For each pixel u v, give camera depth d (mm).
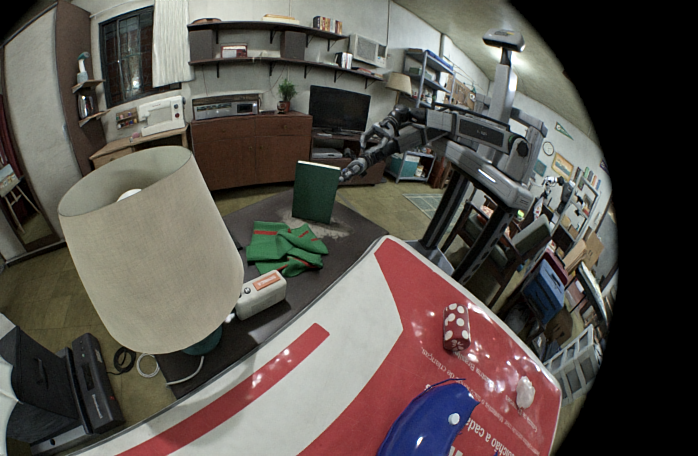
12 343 349
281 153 1761
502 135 341
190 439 195
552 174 1062
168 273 179
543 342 628
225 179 1793
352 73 1612
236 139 1564
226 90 1582
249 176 1840
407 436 148
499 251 974
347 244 663
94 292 163
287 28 1131
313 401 247
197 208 195
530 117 246
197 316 218
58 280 1190
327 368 281
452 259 1473
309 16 1124
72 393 572
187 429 206
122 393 734
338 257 620
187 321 211
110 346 907
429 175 2679
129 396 733
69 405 494
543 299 533
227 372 290
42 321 897
